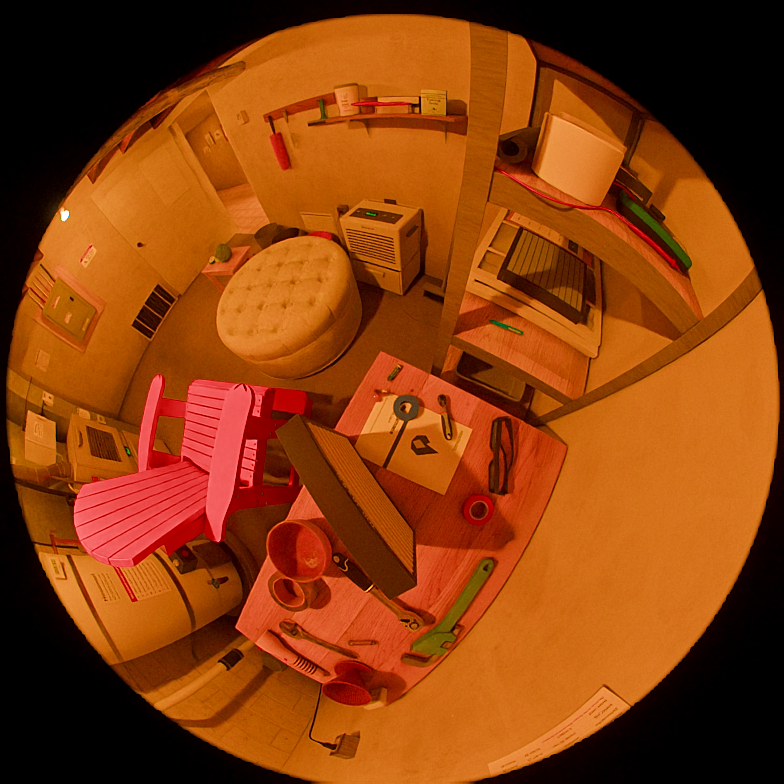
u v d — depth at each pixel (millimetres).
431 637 343
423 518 451
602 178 106
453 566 416
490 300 529
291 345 1106
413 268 1486
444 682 265
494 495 451
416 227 1146
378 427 504
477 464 472
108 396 1420
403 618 359
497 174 167
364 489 336
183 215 1334
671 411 182
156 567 546
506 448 475
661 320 229
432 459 479
